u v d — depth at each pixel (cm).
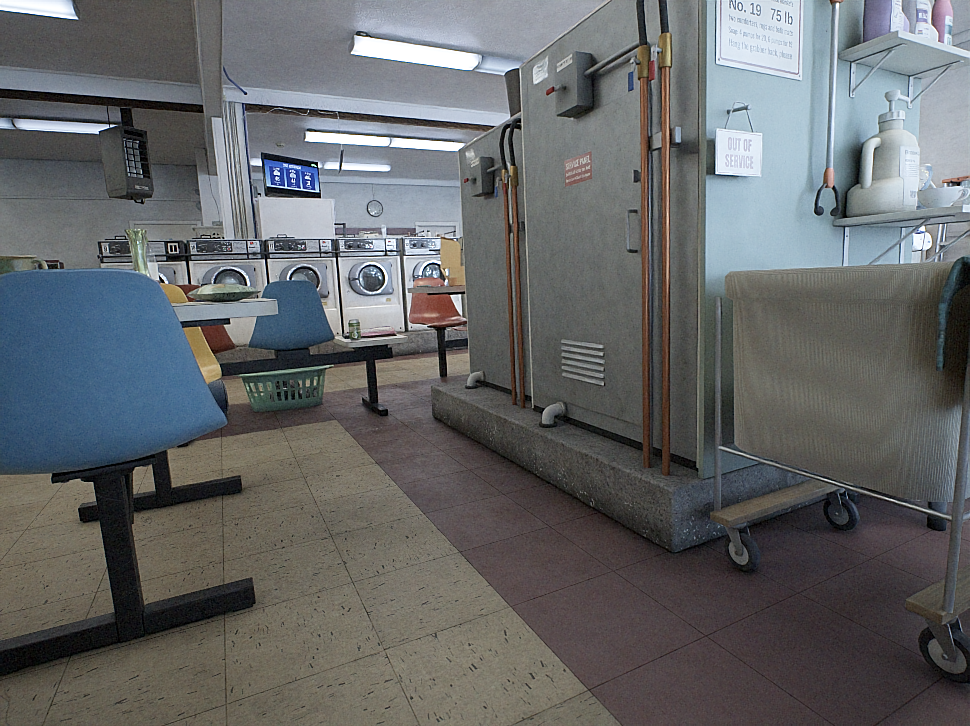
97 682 107.8
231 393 415.4
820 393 109.2
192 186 965.1
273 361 309.0
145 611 122.2
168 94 583.6
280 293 286.4
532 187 216.5
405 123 698.5
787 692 97.3
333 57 520.8
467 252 299.9
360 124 741.4
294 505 193.4
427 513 181.6
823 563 139.2
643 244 152.3
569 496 190.2
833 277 102.6
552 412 210.7
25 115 660.2
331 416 325.6
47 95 553.5
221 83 485.3
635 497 158.5
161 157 897.3
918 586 127.0
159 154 877.6
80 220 897.9
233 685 105.6
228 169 588.9
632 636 114.8
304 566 150.4
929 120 554.6
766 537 154.3
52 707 101.5
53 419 94.8
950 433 93.1
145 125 725.3
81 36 469.8
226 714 98.3
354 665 109.9
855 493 172.8
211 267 510.9
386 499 195.1
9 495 215.8
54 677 109.7
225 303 134.9
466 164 289.7
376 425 299.7
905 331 94.1
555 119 199.6
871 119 167.1
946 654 96.7
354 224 1099.4
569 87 178.8
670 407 162.7
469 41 500.5
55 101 566.1
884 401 98.4
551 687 101.5
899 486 98.4
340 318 568.6
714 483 138.3
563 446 190.6
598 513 175.4
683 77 145.2
